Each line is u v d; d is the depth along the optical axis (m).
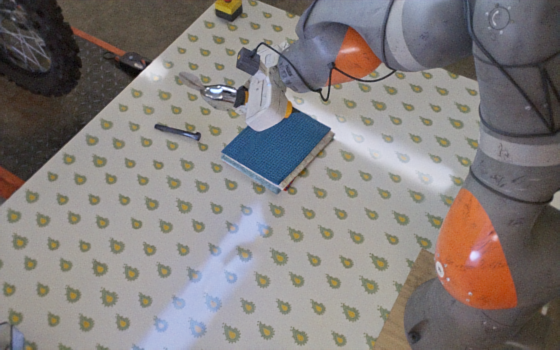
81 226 1.396
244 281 1.301
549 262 0.837
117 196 1.449
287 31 1.832
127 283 1.302
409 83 1.683
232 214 1.412
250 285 1.295
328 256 1.338
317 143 1.512
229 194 1.448
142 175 1.488
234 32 1.832
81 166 1.508
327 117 1.605
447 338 1.082
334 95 1.657
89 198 1.446
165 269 1.322
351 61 0.986
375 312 1.254
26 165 1.898
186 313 1.257
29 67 1.993
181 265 1.328
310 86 1.062
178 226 1.392
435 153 1.522
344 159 1.513
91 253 1.350
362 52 0.979
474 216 0.834
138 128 1.587
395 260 1.330
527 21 0.643
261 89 1.119
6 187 2.376
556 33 0.652
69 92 1.905
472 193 0.843
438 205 1.422
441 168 1.492
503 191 0.798
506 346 1.055
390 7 0.849
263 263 1.329
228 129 1.582
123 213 1.417
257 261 1.332
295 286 1.293
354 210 1.415
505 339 1.034
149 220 1.404
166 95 1.664
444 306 1.052
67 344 1.218
